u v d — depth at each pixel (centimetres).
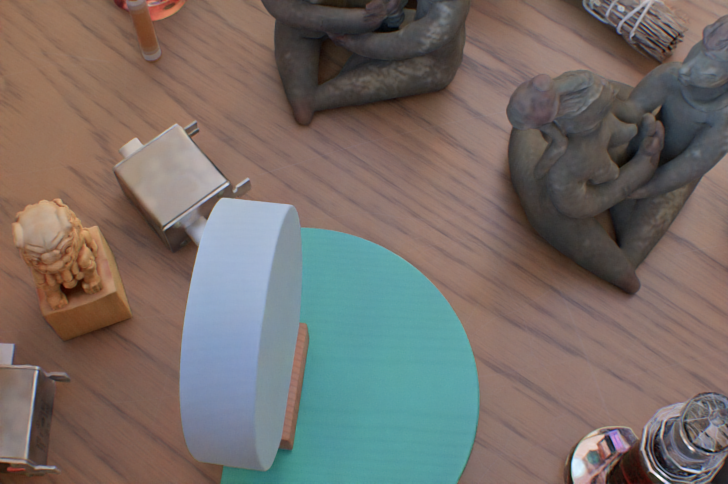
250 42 58.0
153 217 49.7
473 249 52.1
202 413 33.6
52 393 47.9
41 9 59.4
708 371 49.1
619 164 52.2
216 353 32.9
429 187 53.8
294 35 54.8
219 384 33.0
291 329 41.6
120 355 49.5
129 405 48.3
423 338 46.4
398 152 54.7
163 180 50.6
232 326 32.9
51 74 57.1
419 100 56.2
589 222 50.0
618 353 49.6
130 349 49.6
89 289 46.4
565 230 49.9
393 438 44.3
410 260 51.9
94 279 46.3
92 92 56.5
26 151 54.8
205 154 51.4
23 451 44.3
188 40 58.1
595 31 58.6
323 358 45.9
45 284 45.1
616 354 49.6
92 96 56.4
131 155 51.3
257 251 34.0
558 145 44.2
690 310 50.6
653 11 55.9
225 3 59.4
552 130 43.3
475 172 54.2
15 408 45.2
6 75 57.2
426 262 51.8
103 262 47.7
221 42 58.0
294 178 54.0
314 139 55.1
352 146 54.9
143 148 51.5
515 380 49.0
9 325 50.1
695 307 50.7
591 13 58.6
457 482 45.2
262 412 35.2
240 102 56.1
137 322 50.3
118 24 58.7
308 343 46.2
